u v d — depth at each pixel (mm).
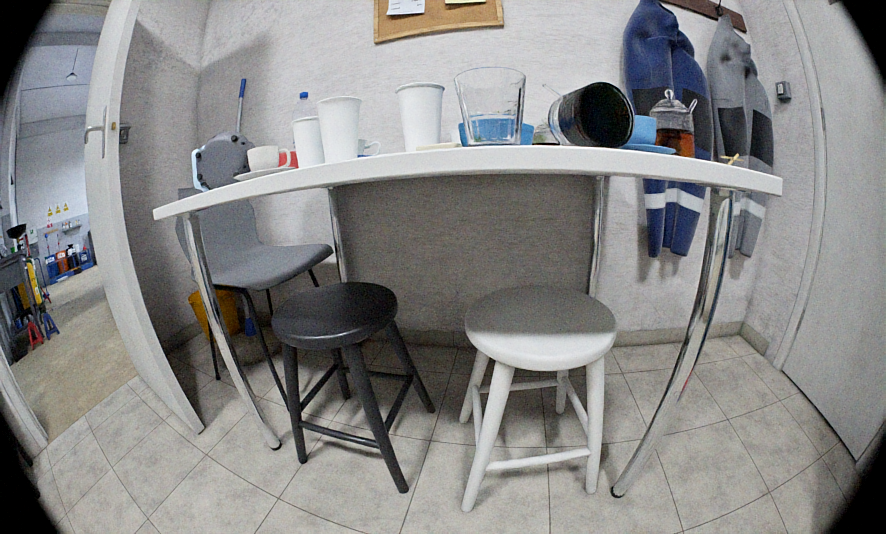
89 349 838
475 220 1047
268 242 1264
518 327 483
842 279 301
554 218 988
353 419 807
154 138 893
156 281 1003
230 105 1086
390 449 543
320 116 351
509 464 481
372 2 839
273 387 926
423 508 511
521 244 1040
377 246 1152
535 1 742
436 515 492
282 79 1004
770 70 474
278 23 914
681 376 342
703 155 688
